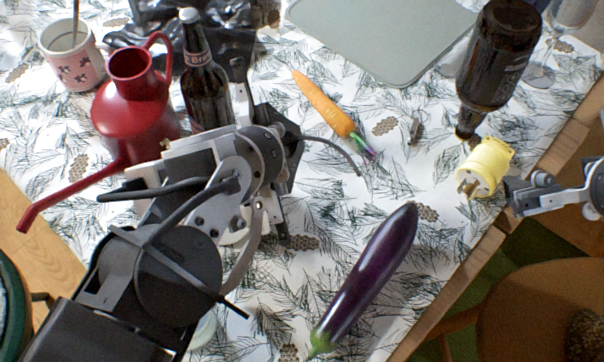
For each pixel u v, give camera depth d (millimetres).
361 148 747
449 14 903
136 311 319
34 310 1404
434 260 664
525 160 744
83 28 797
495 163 682
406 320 624
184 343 339
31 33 888
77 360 305
